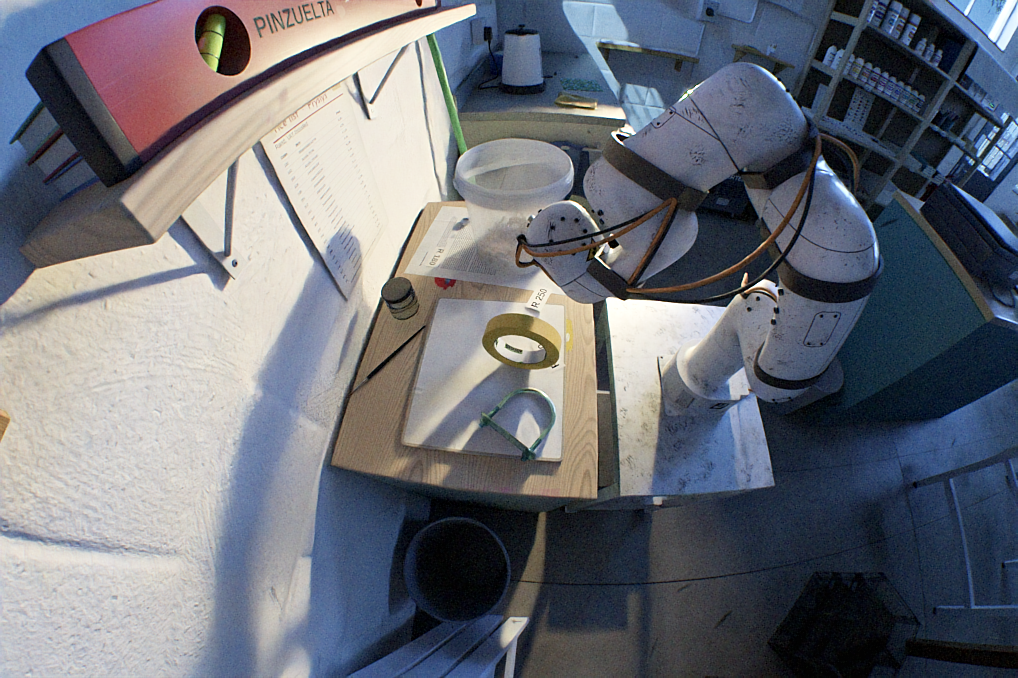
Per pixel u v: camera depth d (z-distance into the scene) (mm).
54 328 96
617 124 869
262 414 310
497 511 1088
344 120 393
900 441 1058
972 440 947
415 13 247
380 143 520
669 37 1325
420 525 899
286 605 309
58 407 98
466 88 936
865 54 959
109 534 119
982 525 666
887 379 778
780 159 188
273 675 244
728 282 1664
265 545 291
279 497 329
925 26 615
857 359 936
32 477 73
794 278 182
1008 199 1035
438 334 546
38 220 77
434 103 744
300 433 381
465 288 606
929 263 598
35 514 69
